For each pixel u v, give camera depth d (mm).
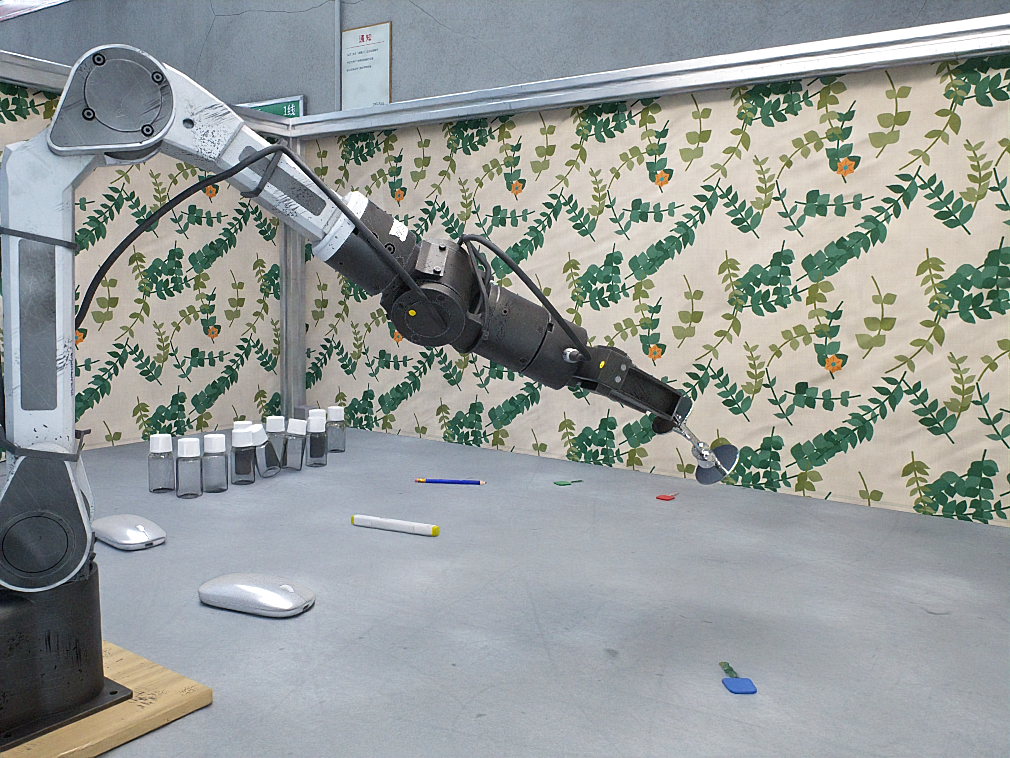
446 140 1584
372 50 2787
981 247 1099
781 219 1242
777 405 1266
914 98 1130
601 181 1406
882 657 697
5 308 522
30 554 521
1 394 566
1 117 1334
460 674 650
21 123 1359
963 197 1106
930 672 670
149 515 1078
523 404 1529
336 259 613
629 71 1320
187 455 1159
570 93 1382
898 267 1157
